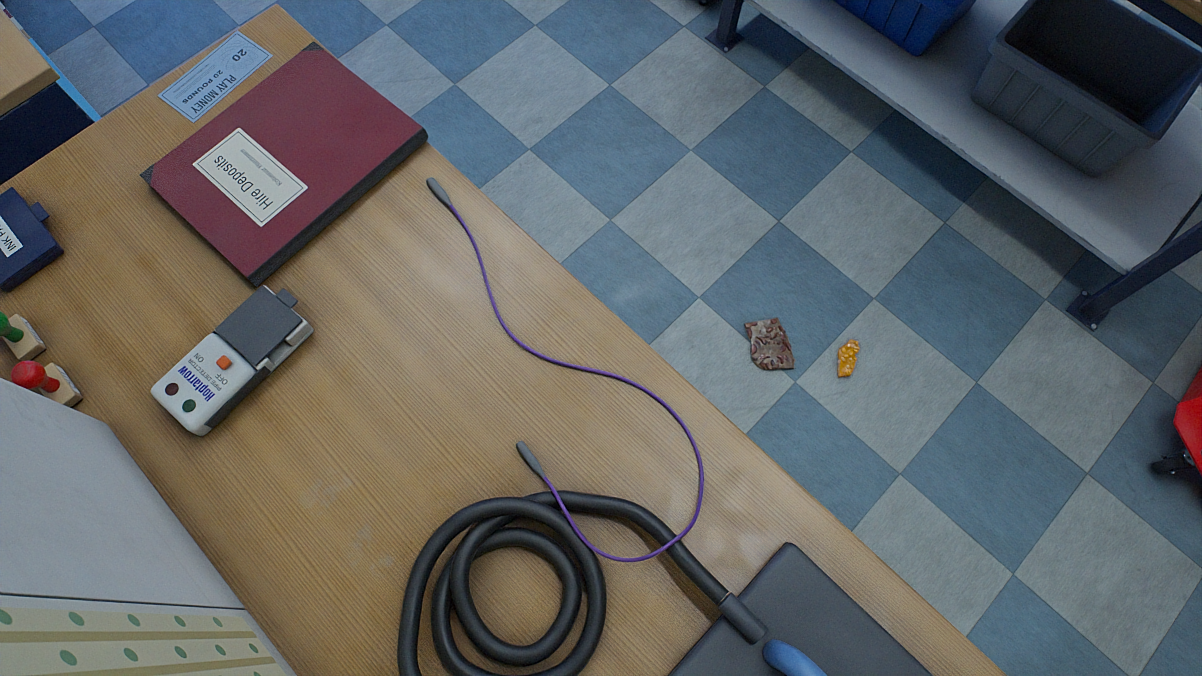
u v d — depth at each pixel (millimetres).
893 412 1678
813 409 1680
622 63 2052
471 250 859
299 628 703
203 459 764
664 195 1891
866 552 734
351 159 879
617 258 1821
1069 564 1554
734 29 2046
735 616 671
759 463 767
